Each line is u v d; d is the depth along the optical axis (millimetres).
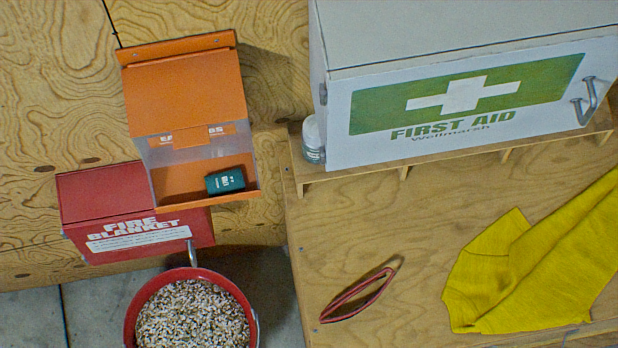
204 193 2180
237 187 2169
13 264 3063
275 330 3334
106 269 3281
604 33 1755
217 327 3121
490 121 2047
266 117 2338
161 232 2560
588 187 2463
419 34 1754
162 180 2185
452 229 2451
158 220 2468
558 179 2472
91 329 3335
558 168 2476
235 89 1941
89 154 2362
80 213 2419
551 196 2465
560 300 2407
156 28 1860
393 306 2420
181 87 1942
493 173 2475
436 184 2470
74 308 3347
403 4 1764
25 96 2023
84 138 2270
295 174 2367
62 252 3032
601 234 2441
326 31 1756
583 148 2485
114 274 3352
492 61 1772
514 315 2397
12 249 2921
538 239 2441
